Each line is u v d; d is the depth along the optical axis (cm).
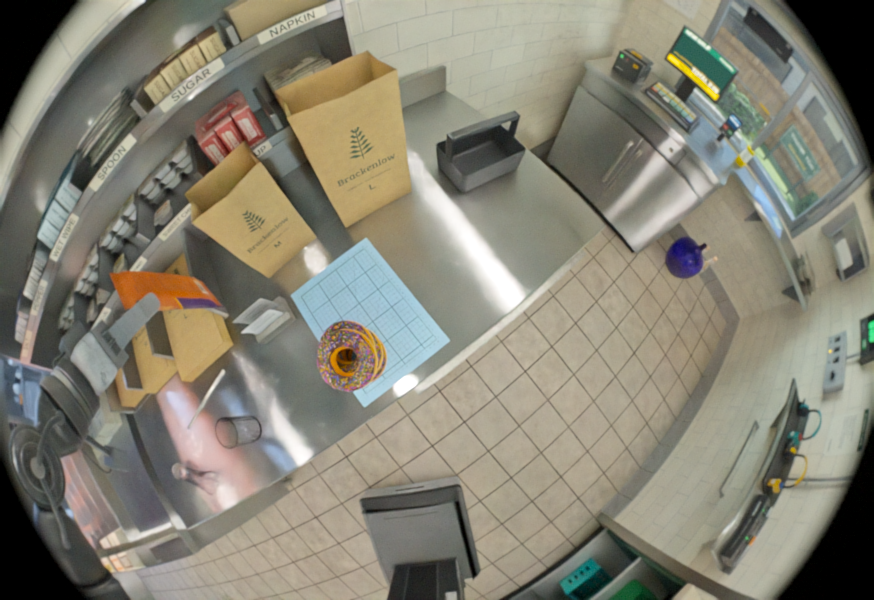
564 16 71.7
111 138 20.6
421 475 127.7
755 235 94.3
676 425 123.7
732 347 121.7
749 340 106.6
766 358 81.0
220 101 41.9
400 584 75.3
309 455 50.5
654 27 72.9
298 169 71.6
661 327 146.3
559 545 110.6
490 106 107.3
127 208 36.8
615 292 153.7
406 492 110.5
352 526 118.1
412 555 92.1
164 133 36.5
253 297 60.7
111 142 21.8
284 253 60.2
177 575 83.9
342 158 46.5
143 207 39.3
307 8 28.0
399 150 52.9
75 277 33.2
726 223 114.1
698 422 107.7
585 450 128.0
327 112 36.1
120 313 51.6
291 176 71.0
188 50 20.8
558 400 137.2
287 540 112.7
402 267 62.0
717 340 141.0
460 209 66.1
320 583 103.3
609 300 152.3
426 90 76.5
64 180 14.6
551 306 152.1
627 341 144.8
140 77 21.7
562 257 62.3
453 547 93.2
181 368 51.4
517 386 140.2
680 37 54.5
